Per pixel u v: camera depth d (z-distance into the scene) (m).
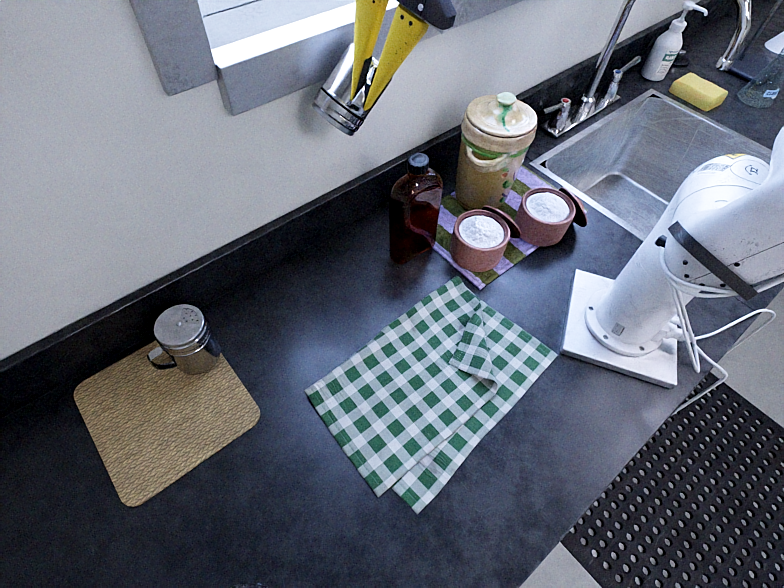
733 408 1.641
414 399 0.687
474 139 0.779
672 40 1.142
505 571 0.566
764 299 0.817
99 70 0.468
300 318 0.766
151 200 0.604
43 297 0.595
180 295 0.722
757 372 1.740
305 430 0.658
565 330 0.750
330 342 0.742
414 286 0.811
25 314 0.594
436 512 0.602
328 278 0.815
